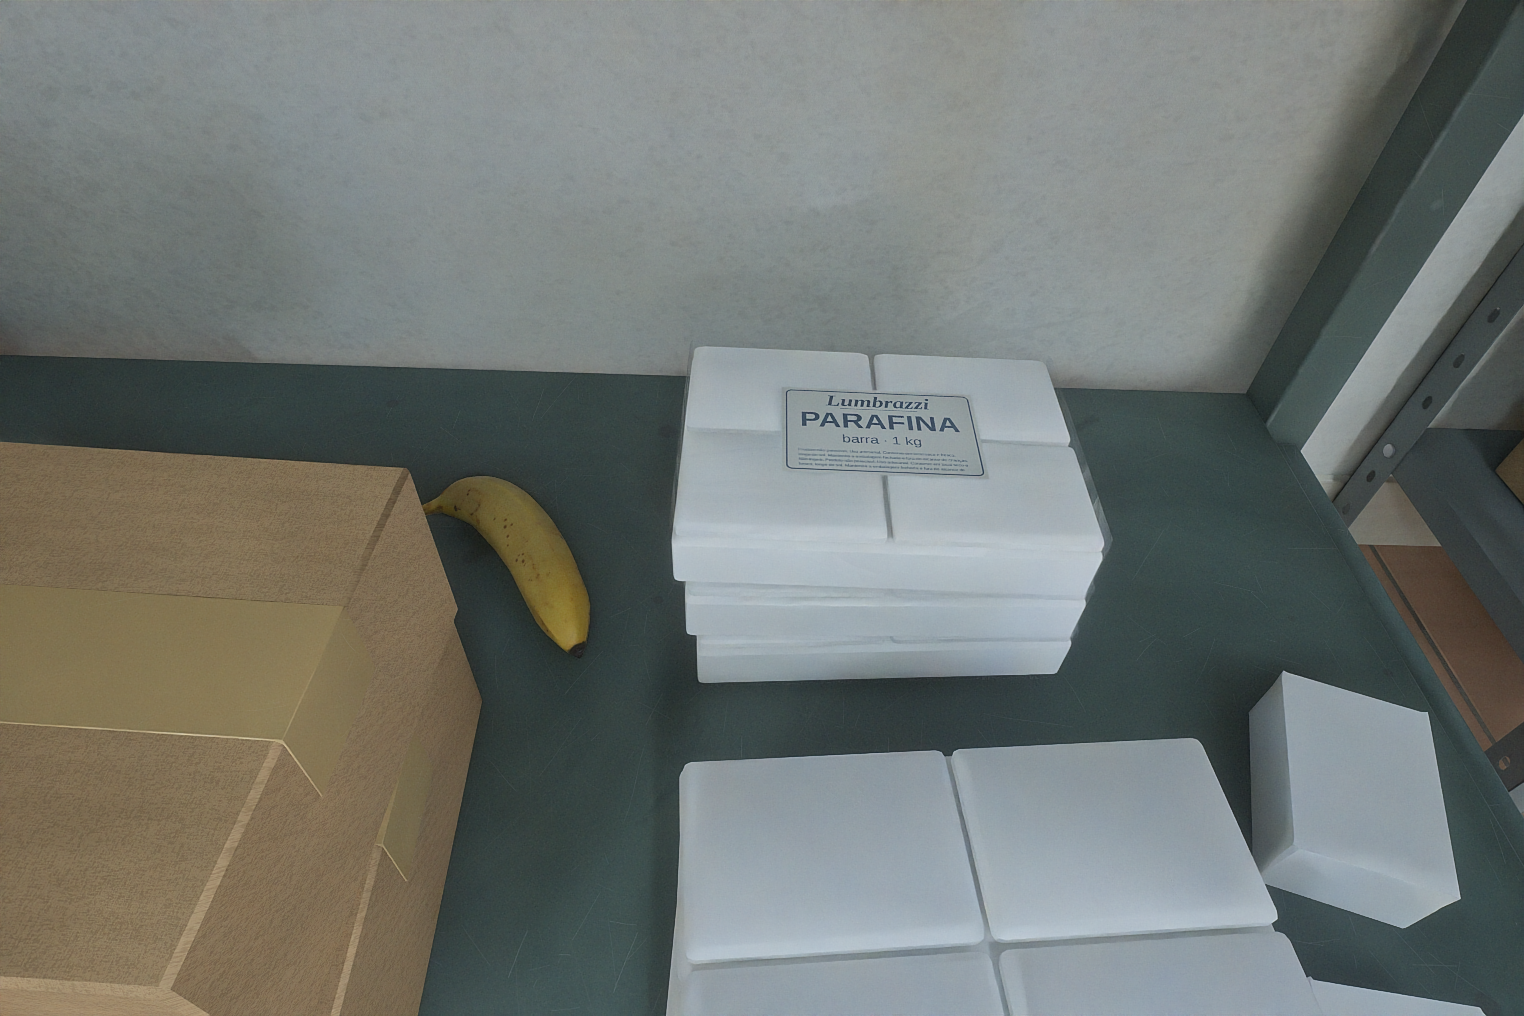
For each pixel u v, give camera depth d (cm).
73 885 22.5
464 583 51.9
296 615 28.3
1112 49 52.7
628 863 41.2
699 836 30.1
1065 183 58.8
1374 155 57.5
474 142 56.6
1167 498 59.3
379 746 32.1
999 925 28.6
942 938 28.3
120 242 61.7
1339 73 53.7
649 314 66.2
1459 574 82.5
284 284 64.2
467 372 65.2
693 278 63.9
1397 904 39.6
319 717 27.5
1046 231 61.3
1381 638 52.0
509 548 49.7
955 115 55.5
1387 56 53.0
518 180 58.5
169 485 32.0
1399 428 70.7
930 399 46.4
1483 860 43.0
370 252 62.3
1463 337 64.7
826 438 43.9
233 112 55.2
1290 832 39.8
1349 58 53.1
